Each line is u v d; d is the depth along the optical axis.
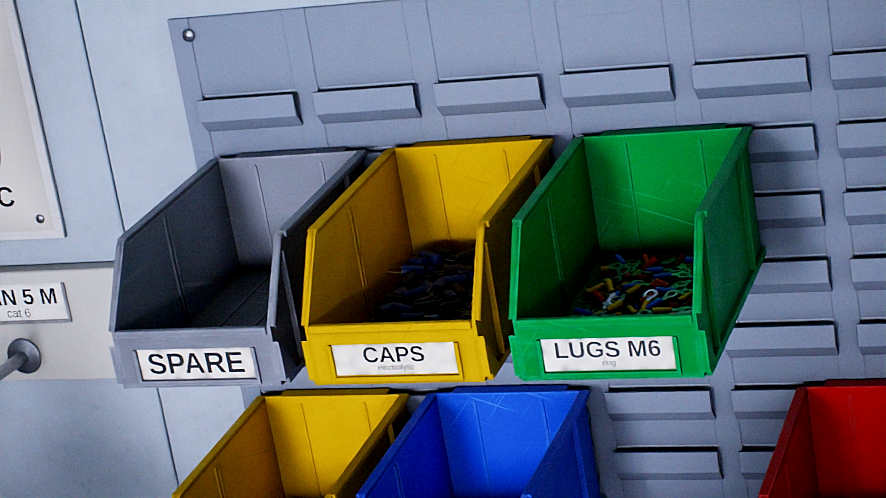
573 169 1.141
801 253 1.157
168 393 1.324
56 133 1.286
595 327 1.024
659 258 1.167
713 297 1.028
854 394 1.162
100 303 1.301
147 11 1.237
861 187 1.136
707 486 1.223
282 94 1.217
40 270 1.308
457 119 1.195
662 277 1.121
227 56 1.228
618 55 1.152
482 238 1.054
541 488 1.133
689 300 1.080
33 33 1.267
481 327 1.052
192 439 1.330
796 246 1.156
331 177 1.170
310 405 1.277
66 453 1.365
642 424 1.223
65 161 1.290
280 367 1.089
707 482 1.223
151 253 1.157
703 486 1.224
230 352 1.095
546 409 1.227
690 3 1.129
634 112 1.160
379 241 1.172
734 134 1.134
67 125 1.281
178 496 1.176
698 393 1.196
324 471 1.292
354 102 1.203
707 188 1.149
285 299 1.102
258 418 1.276
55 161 1.293
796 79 1.116
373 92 1.197
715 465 1.208
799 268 1.152
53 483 1.377
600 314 1.087
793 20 1.114
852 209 1.131
